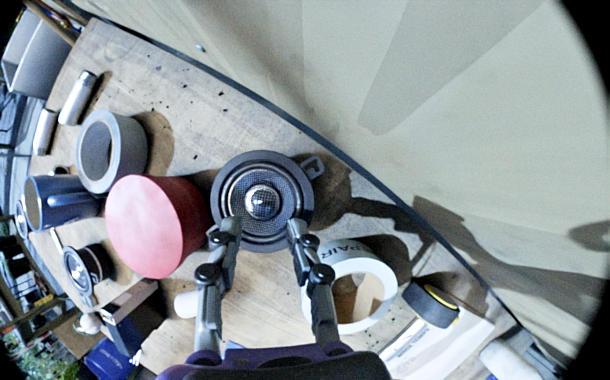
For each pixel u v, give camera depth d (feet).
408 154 0.280
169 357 0.745
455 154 0.183
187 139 0.615
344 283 0.666
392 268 0.658
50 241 0.687
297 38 0.186
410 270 0.660
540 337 0.466
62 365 3.055
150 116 0.605
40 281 2.831
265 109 0.602
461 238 0.416
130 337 0.448
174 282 0.677
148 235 0.433
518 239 0.182
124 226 0.433
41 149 0.551
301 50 0.207
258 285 0.670
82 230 0.666
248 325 0.694
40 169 0.634
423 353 0.707
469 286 0.673
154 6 0.239
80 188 0.530
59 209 0.419
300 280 0.275
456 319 0.457
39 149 0.540
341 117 0.334
